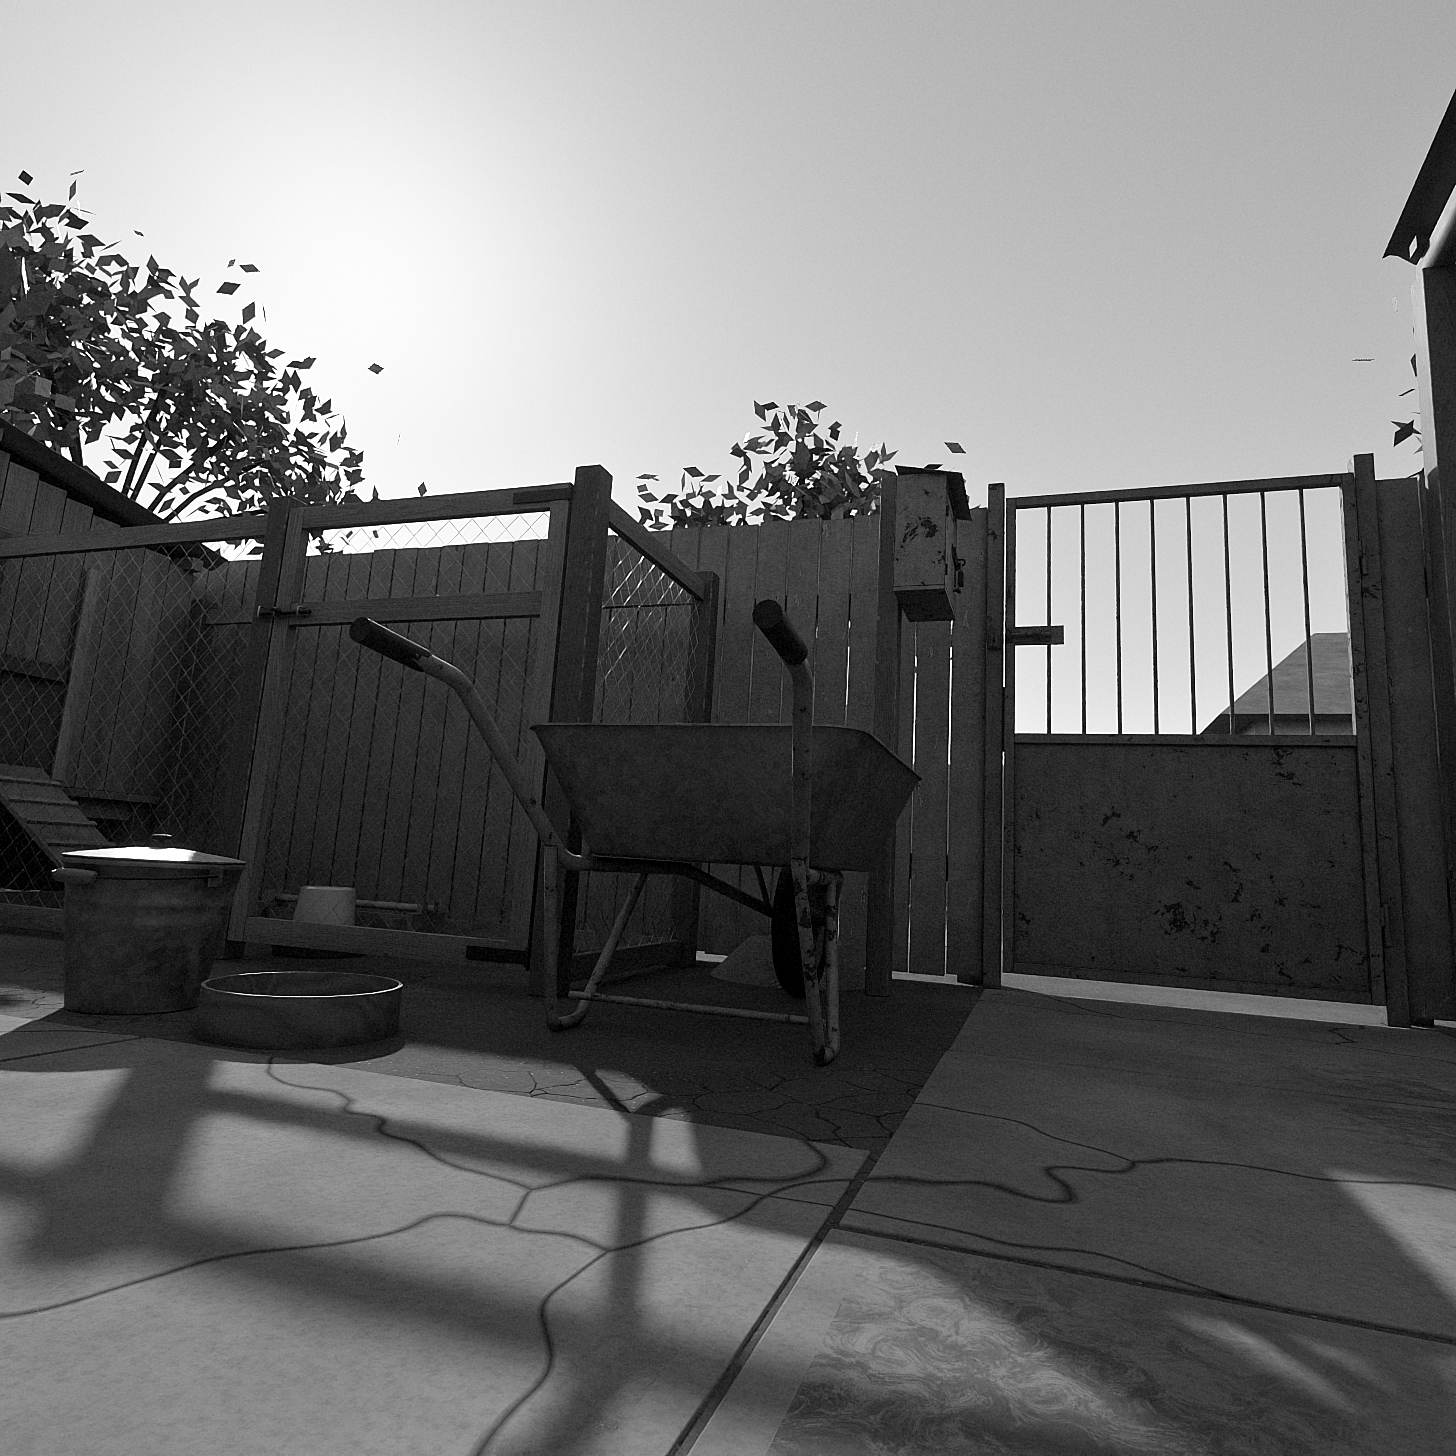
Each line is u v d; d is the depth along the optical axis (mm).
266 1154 877
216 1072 1174
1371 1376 585
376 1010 1433
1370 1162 1071
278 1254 666
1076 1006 2339
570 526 2183
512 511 2256
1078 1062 1585
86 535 2770
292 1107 1038
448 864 3341
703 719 2842
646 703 3197
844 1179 903
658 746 1520
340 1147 910
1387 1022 2327
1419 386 2525
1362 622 2489
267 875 3601
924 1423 505
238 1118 986
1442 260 2471
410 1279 639
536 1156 918
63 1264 631
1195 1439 506
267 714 2383
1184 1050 1771
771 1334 593
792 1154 973
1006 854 2679
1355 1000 2342
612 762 1555
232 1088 1103
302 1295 608
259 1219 726
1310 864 2438
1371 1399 557
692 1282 660
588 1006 1686
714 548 3221
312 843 3561
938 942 2742
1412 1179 1013
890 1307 640
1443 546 2374
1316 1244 804
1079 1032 1918
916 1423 505
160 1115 980
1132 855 2582
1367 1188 972
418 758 3469
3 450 3155
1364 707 2451
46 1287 598
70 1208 726
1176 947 2505
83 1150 859
